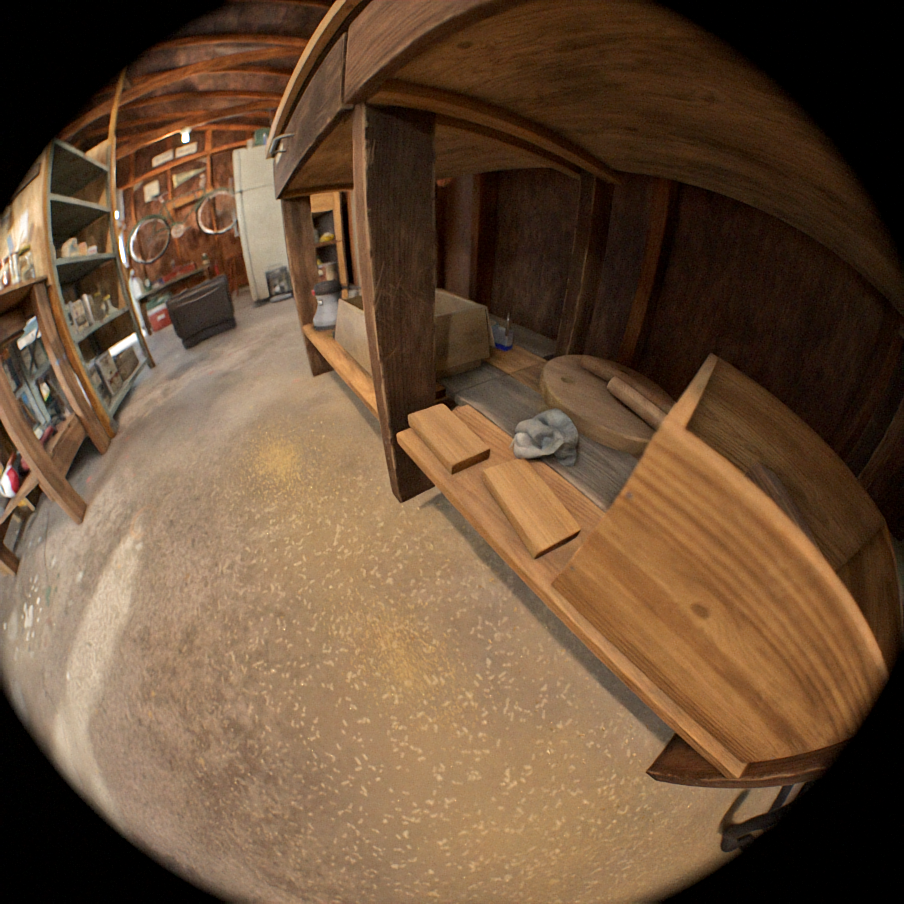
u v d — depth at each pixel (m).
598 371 0.491
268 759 0.198
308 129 0.202
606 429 0.384
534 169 0.568
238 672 0.296
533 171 0.575
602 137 0.182
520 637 0.377
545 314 0.848
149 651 0.262
